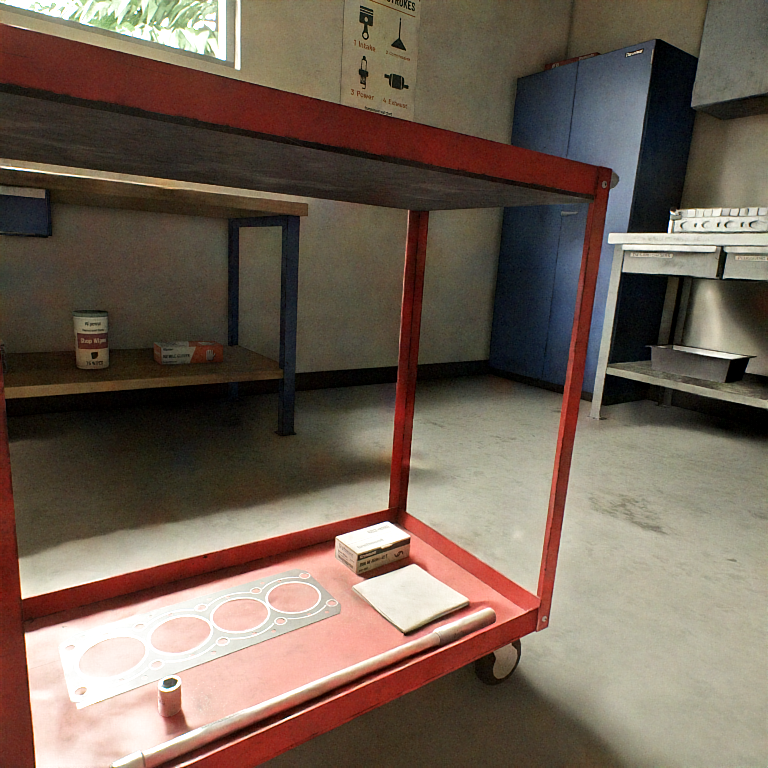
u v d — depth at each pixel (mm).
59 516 1495
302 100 524
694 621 1211
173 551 1359
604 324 2753
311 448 2142
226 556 1050
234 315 2691
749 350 2885
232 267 2594
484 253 3585
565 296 3225
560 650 1091
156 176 834
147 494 1660
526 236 3423
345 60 2782
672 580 1369
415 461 2073
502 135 3464
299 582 1022
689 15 3004
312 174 712
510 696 966
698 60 2680
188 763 607
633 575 1380
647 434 2616
